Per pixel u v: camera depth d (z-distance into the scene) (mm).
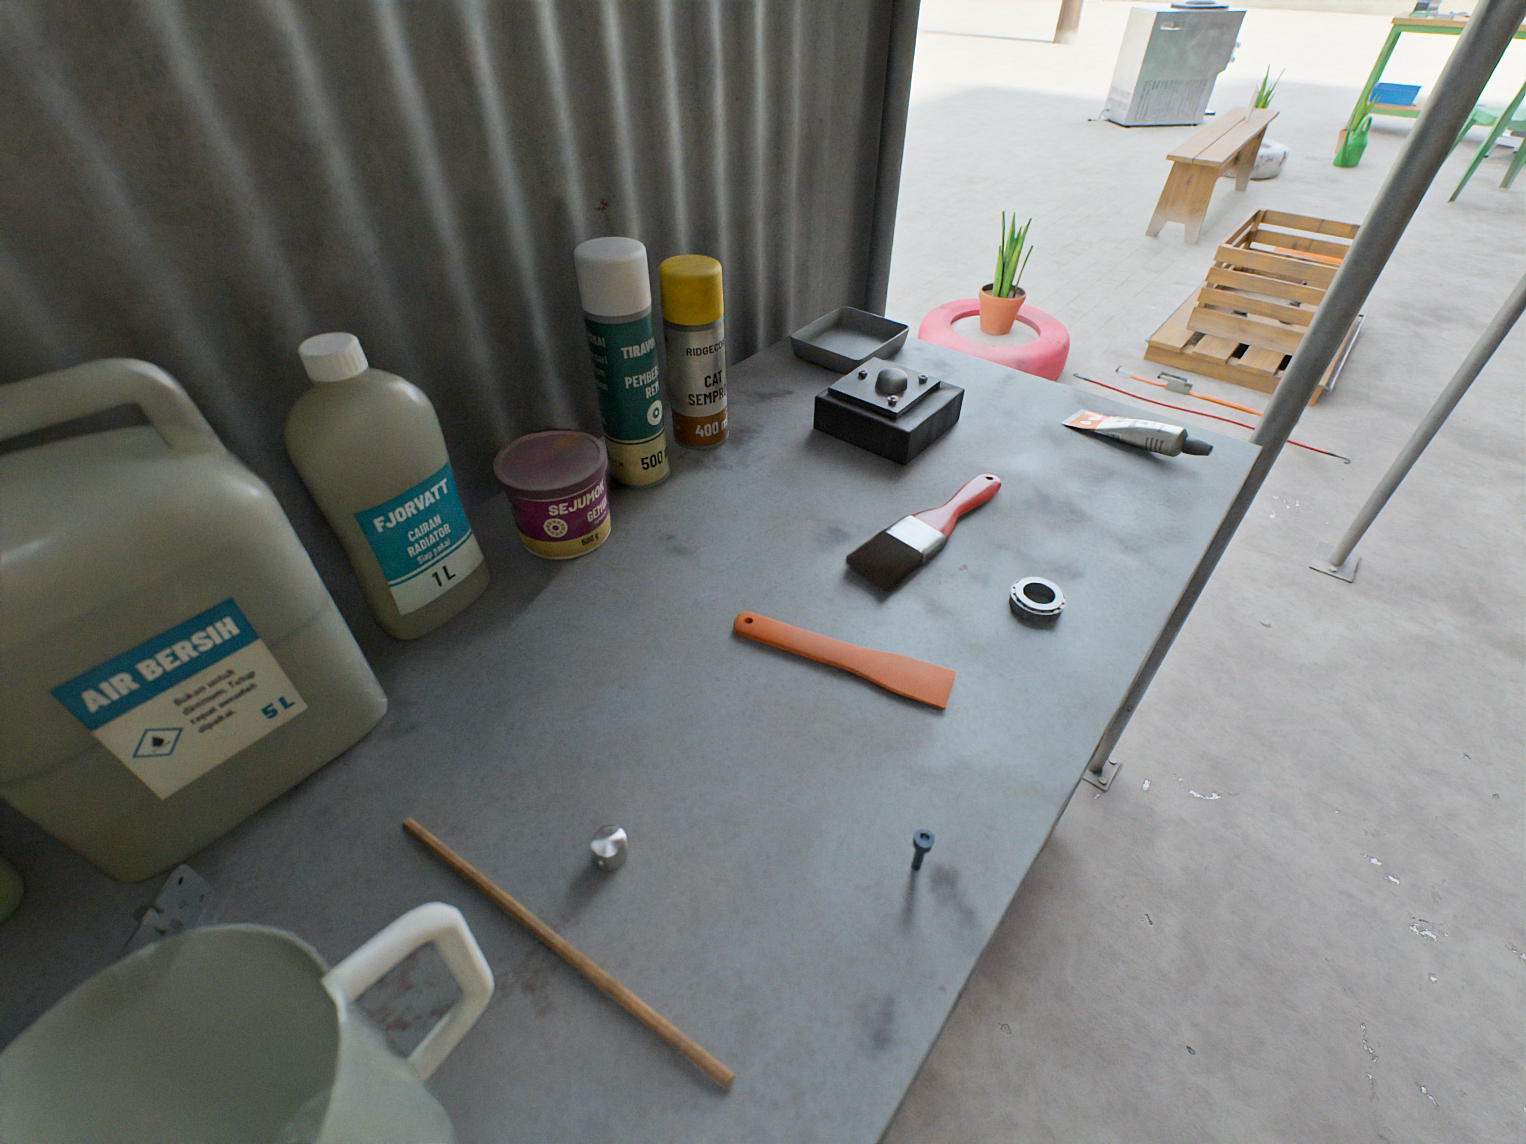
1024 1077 1098
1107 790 1460
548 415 830
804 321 1160
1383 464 2335
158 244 506
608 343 673
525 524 673
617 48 711
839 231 1127
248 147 524
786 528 734
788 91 910
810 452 838
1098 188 4755
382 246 622
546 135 688
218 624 420
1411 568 1961
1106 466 817
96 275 486
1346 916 1276
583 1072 388
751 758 533
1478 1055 1121
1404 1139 1043
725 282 975
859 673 586
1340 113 6602
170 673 410
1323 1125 1055
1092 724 556
